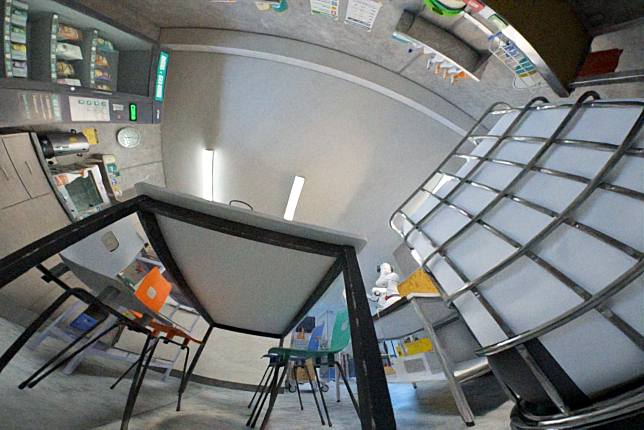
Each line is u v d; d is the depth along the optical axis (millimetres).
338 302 4396
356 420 463
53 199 446
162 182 1944
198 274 608
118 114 630
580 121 215
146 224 376
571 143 240
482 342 290
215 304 824
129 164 1299
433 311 1095
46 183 384
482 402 343
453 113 1433
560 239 236
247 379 1254
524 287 268
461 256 488
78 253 260
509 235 369
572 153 243
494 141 535
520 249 306
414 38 565
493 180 492
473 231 492
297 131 1738
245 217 421
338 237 471
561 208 254
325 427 392
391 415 107
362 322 251
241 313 897
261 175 2051
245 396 881
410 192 2253
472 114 1371
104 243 1164
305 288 654
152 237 411
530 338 181
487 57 526
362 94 1494
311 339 1188
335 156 1934
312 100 1530
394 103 1544
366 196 2283
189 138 1670
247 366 1406
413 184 2176
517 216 367
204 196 2116
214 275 605
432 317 1221
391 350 4300
